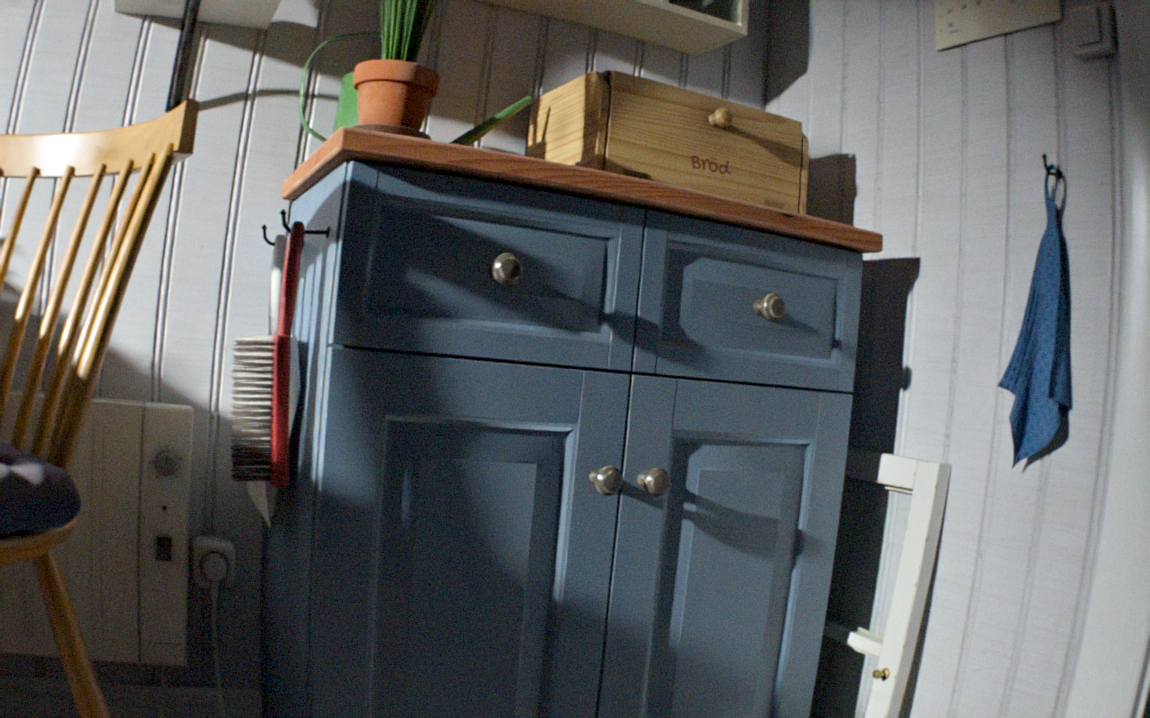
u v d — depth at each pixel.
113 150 0.925
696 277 1.124
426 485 0.988
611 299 1.075
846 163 1.440
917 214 1.294
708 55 1.587
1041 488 1.057
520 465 1.034
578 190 1.033
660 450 1.111
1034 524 1.063
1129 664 0.883
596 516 1.077
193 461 1.244
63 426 0.753
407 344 0.971
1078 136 1.027
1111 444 0.966
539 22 1.445
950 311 1.226
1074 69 1.029
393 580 0.980
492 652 1.029
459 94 1.393
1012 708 1.044
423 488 0.986
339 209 0.953
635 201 1.067
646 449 1.102
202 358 1.245
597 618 1.085
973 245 1.191
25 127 1.107
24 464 0.676
